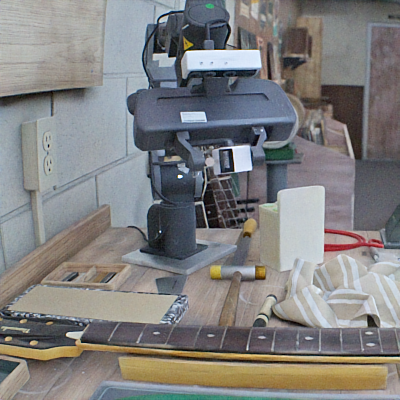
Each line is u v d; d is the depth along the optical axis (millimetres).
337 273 780
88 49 904
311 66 7101
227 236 1080
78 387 518
